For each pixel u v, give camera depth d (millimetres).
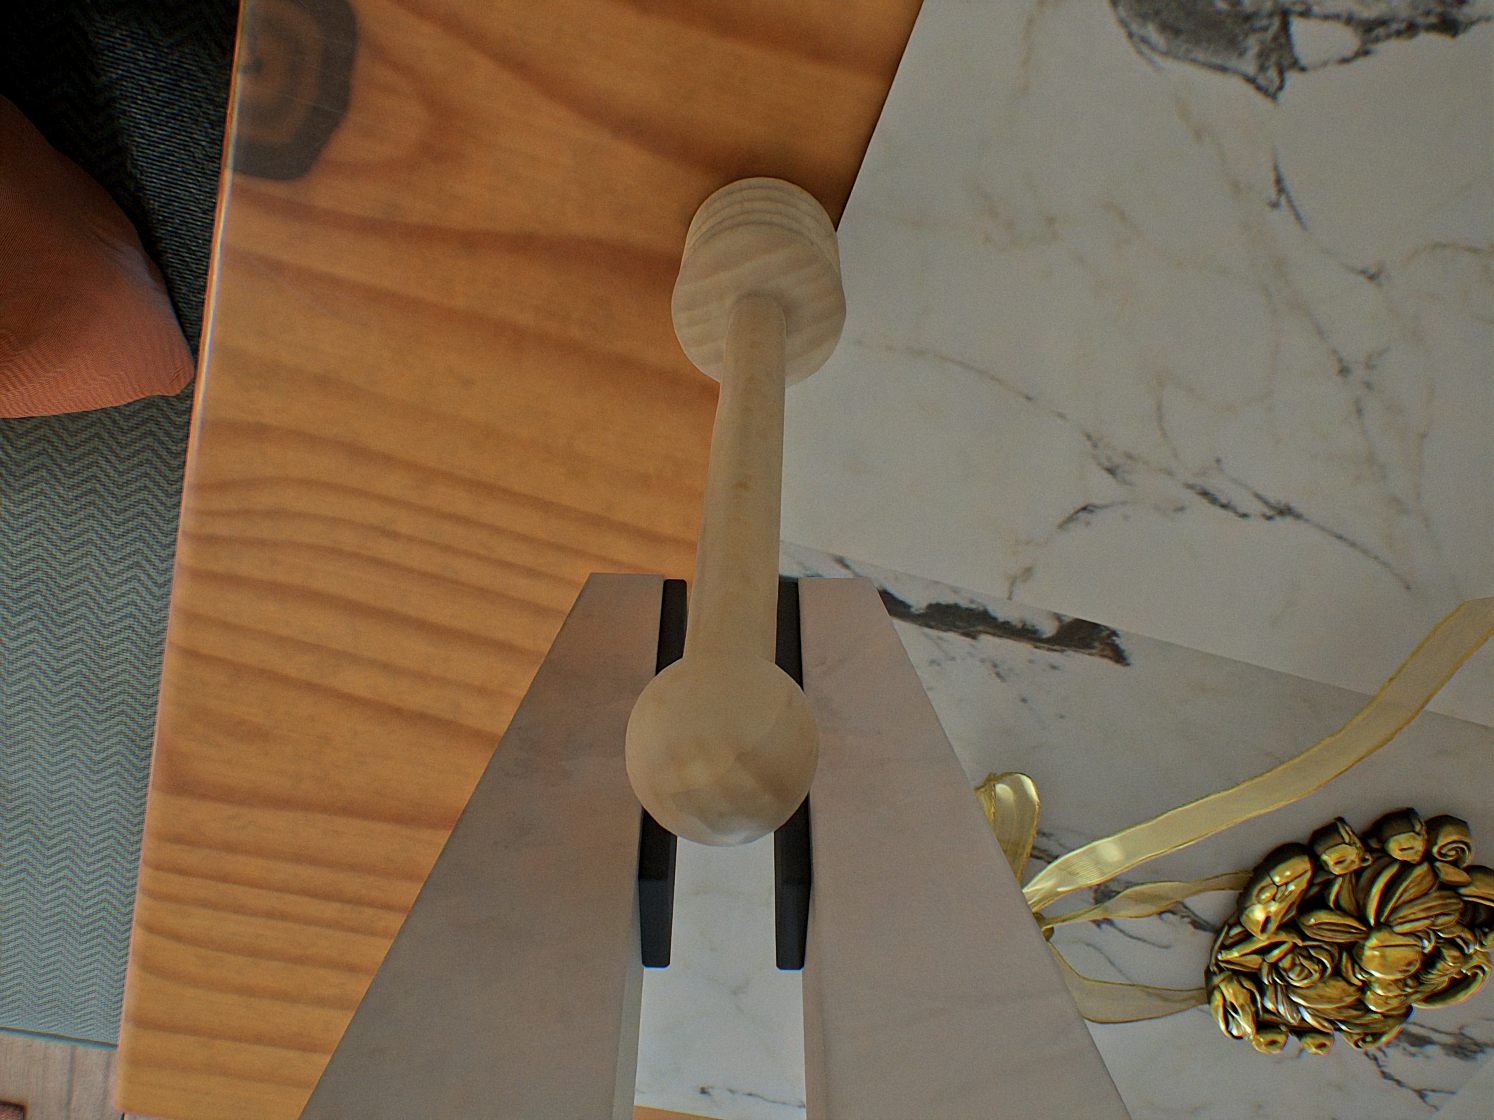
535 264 171
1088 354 180
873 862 84
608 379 180
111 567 620
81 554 615
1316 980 240
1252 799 228
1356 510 196
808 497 191
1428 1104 281
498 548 195
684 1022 255
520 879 82
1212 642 209
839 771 91
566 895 81
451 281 172
